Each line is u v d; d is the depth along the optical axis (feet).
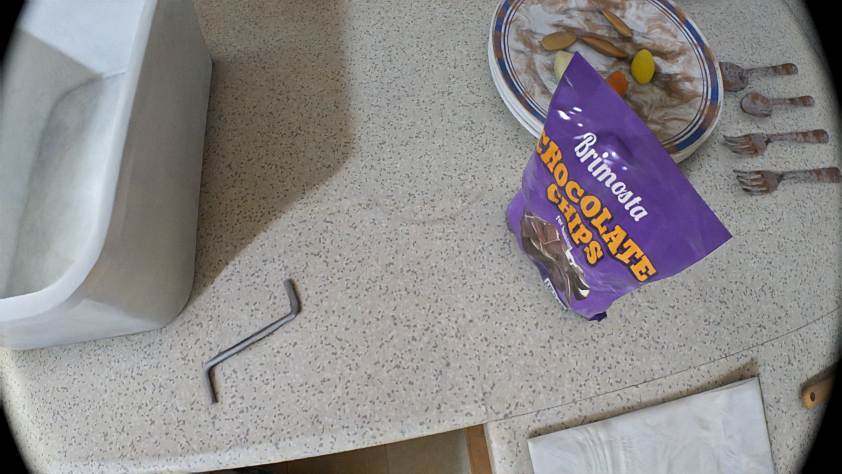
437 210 1.244
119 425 1.023
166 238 1.017
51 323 0.856
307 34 1.565
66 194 1.318
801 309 1.069
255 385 1.062
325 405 1.038
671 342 1.061
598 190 0.777
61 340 1.043
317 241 1.218
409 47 1.514
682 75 1.317
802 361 1.009
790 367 1.007
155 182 0.981
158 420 1.029
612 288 0.888
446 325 1.107
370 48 1.520
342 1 1.634
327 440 1.000
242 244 1.224
